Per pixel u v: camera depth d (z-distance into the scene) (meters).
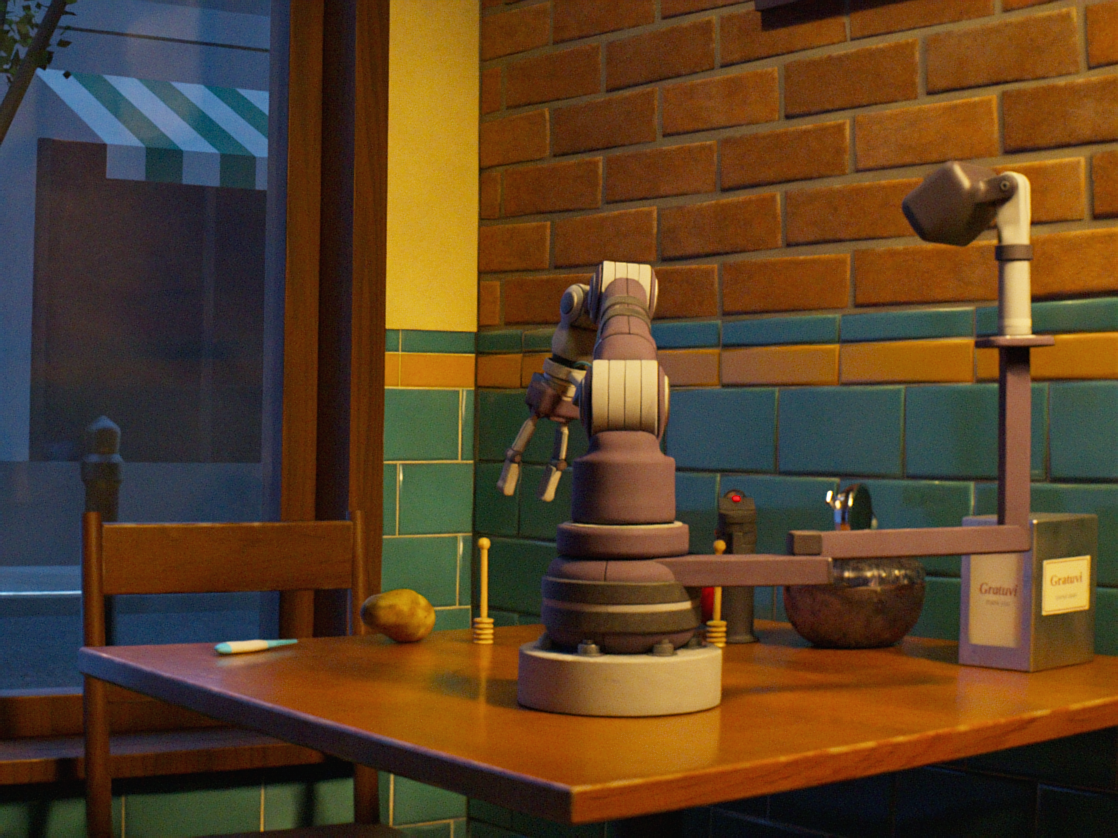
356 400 2.680
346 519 2.531
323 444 2.727
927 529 1.601
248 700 1.628
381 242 2.728
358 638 2.062
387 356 2.715
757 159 2.324
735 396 2.318
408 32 2.790
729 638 2.008
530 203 2.710
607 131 2.577
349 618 2.499
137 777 2.456
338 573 2.496
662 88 2.492
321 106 2.805
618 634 1.564
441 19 2.821
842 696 1.616
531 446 2.657
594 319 1.817
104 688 2.309
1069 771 1.821
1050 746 1.847
